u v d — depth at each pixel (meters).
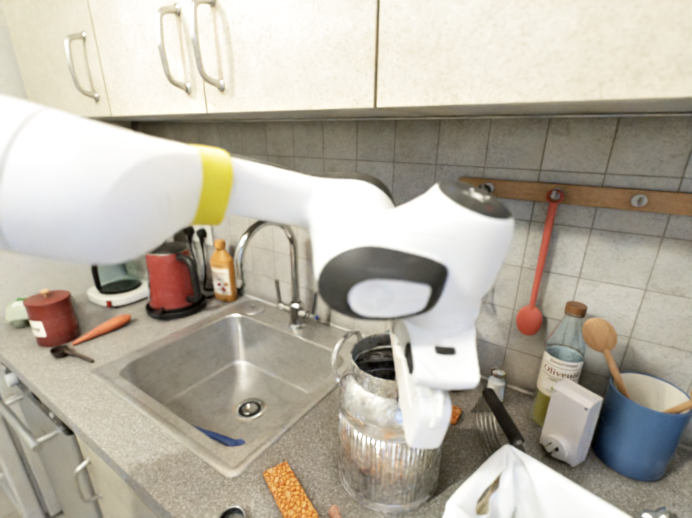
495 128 0.712
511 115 0.700
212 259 1.228
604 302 0.696
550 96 0.384
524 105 0.424
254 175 0.361
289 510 0.562
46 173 0.227
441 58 0.431
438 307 0.358
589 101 0.375
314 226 0.379
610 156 0.627
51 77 0.976
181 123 1.237
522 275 0.765
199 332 1.098
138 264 1.343
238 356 1.216
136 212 0.260
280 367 1.128
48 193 0.229
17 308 1.077
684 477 0.634
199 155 0.321
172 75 0.705
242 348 1.208
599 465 0.656
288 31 0.535
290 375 1.111
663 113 0.574
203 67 0.605
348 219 0.336
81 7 0.806
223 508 0.579
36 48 0.975
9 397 1.237
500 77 0.404
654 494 0.604
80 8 0.809
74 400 0.809
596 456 0.674
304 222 0.410
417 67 0.449
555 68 0.375
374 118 0.845
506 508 0.491
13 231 0.235
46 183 0.228
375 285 0.308
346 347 1.004
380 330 1.021
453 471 0.643
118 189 0.247
